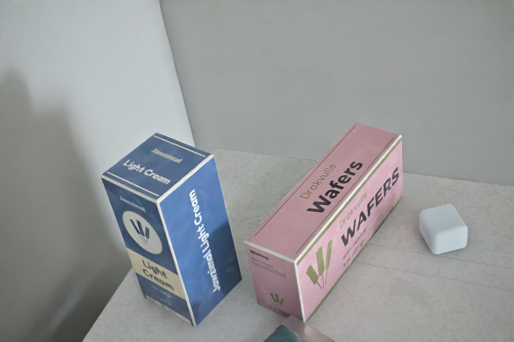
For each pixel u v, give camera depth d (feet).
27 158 2.747
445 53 3.086
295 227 1.707
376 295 1.809
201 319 1.818
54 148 2.889
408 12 3.028
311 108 3.550
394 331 1.717
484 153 3.340
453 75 3.140
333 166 1.860
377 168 1.853
